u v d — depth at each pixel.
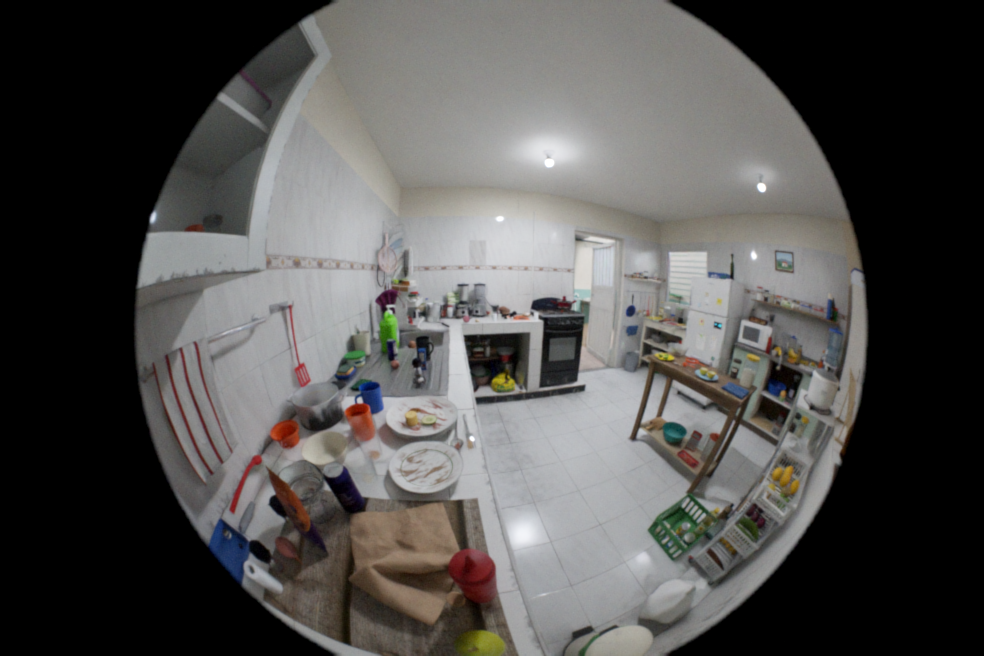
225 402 0.253
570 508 1.124
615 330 3.344
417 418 0.652
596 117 0.963
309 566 0.128
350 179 0.996
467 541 0.301
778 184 0.539
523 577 0.663
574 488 1.293
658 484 1.151
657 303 3.363
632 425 1.937
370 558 0.213
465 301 2.569
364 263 1.439
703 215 2.111
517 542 0.901
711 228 2.072
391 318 1.382
